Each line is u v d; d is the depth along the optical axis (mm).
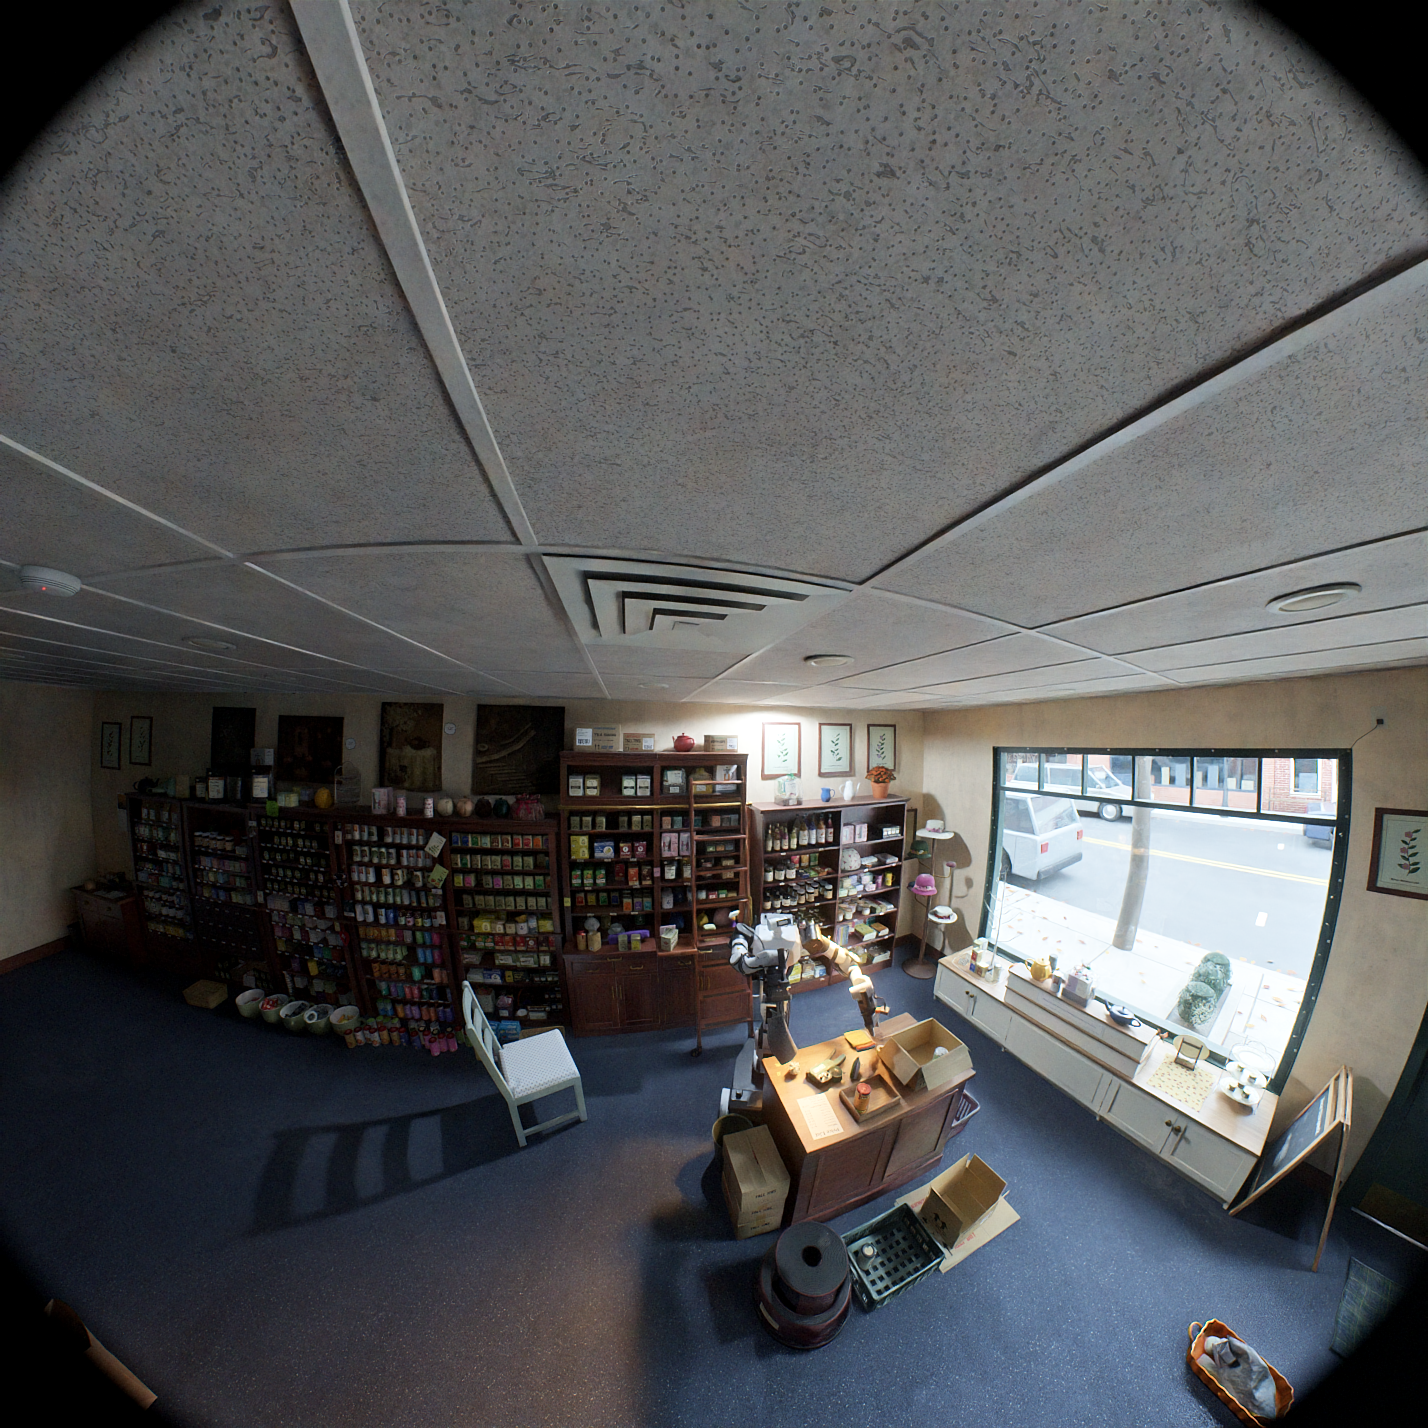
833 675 1664
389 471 292
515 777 2660
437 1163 1042
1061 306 125
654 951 2419
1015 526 391
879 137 68
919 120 56
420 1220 733
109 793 1388
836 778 3430
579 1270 711
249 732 1994
